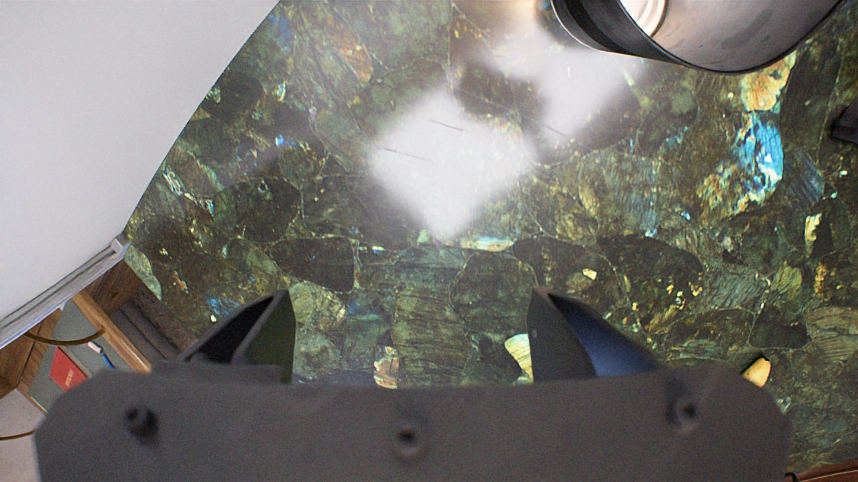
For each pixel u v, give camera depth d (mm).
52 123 214
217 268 490
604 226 383
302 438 52
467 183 392
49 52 170
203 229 471
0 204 222
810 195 324
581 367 88
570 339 95
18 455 1070
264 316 109
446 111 369
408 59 356
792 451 452
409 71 360
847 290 352
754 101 306
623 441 51
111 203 400
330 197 423
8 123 181
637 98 331
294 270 468
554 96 346
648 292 401
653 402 55
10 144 193
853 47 271
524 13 322
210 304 517
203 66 343
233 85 392
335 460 50
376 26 348
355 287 462
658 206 365
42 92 186
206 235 473
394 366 498
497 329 451
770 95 300
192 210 463
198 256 489
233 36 341
